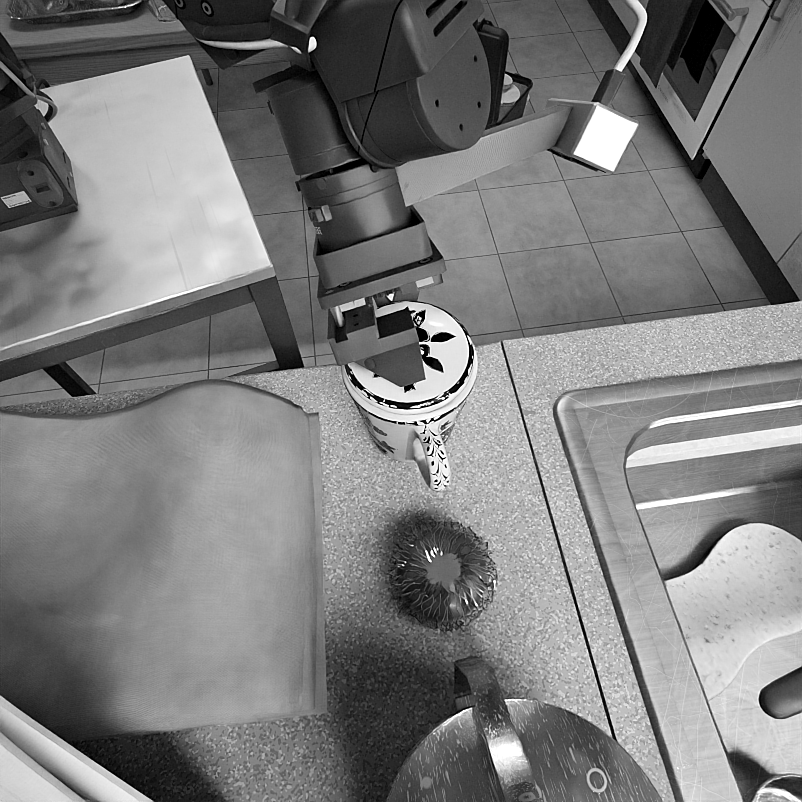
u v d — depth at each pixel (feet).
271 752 1.109
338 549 1.307
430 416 1.113
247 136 6.834
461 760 0.779
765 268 5.390
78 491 1.218
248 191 6.341
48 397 5.032
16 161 1.748
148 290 1.758
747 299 5.421
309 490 1.334
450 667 1.178
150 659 0.940
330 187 0.959
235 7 0.777
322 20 0.763
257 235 1.869
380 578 1.272
